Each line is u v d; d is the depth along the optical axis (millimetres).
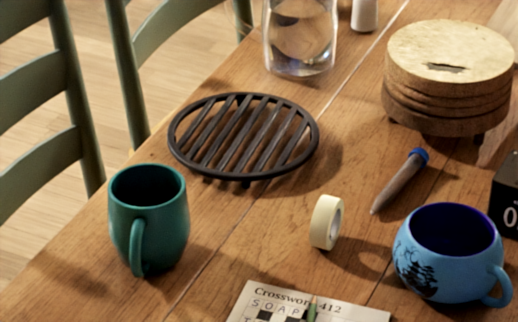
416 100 1282
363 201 1235
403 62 1288
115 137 2660
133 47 1747
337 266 1147
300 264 1150
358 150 1315
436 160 1299
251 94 1380
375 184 1261
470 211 1127
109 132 2677
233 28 3091
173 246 1115
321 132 1345
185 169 1283
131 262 1067
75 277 1132
